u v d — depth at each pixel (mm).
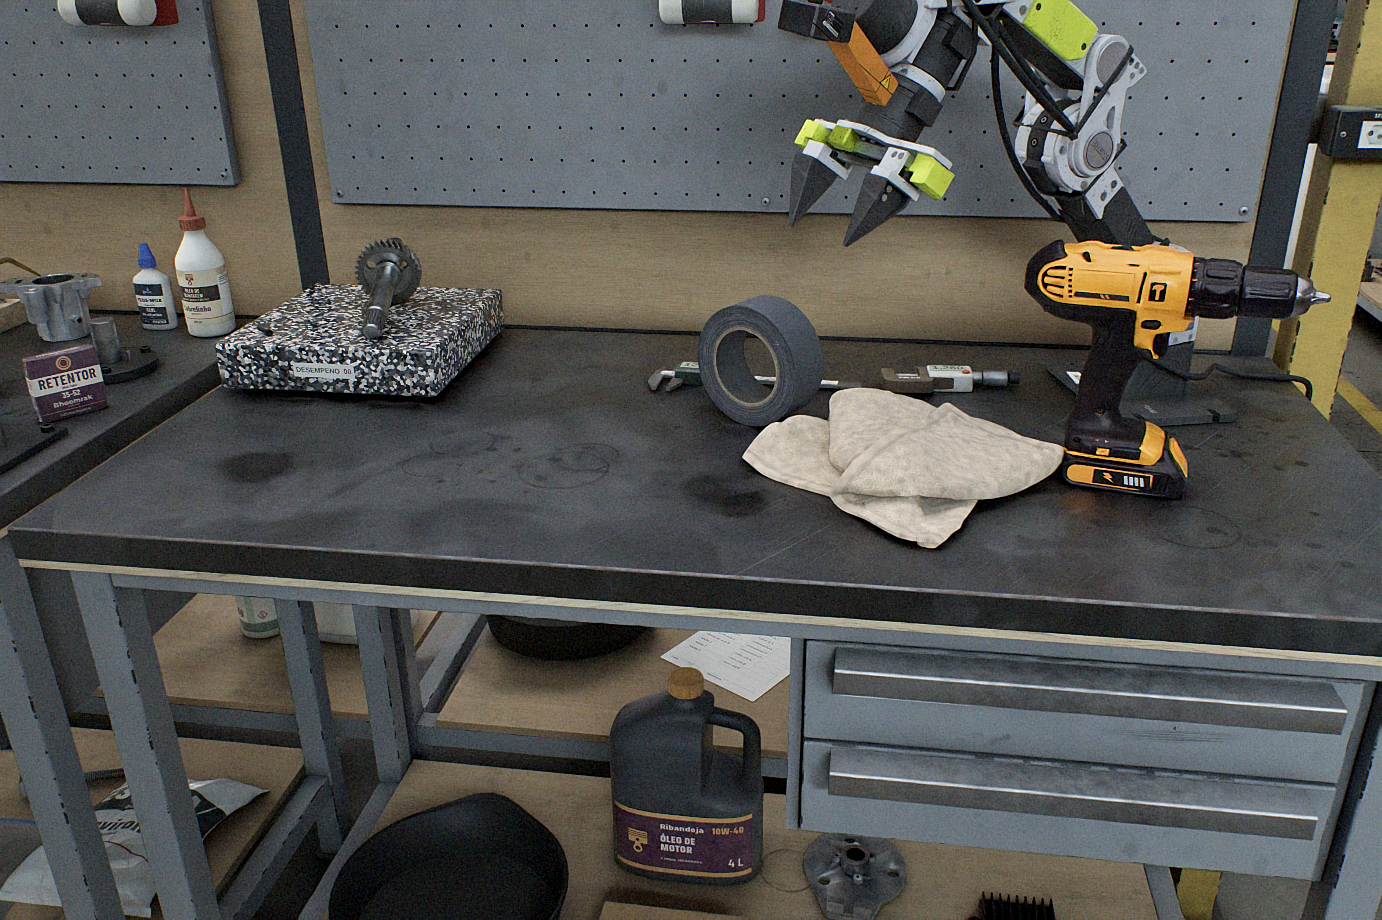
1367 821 940
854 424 1057
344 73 1374
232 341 1255
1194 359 1341
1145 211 1296
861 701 976
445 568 931
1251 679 909
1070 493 1020
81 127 1454
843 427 1055
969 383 1246
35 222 1544
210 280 1436
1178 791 944
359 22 1346
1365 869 960
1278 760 937
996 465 1006
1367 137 1214
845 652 950
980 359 1351
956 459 1002
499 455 1112
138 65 1409
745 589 895
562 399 1248
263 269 1520
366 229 1474
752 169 1345
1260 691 894
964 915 1492
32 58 1427
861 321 1422
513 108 1359
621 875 1564
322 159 1445
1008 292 1379
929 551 925
